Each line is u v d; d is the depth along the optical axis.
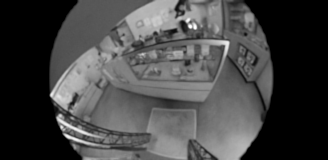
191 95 0.683
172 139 0.453
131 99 1.263
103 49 3.330
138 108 1.056
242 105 0.367
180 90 0.668
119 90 1.641
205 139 0.400
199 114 0.683
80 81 1.074
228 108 0.510
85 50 0.108
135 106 1.104
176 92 0.726
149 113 0.934
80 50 0.075
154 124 0.636
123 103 1.236
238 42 0.565
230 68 0.931
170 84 0.638
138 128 0.768
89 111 1.116
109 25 0.104
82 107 0.882
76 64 0.867
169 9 1.124
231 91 0.638
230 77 0.804
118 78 1.001
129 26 1.865
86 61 1.288
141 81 0.781
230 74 0.843
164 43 0.342
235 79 0.711
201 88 0.536
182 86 0.603
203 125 0.551
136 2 0.065
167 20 1.486
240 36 0.415
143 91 1.031
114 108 1.185
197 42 0.271
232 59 0.949
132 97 1.298
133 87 1.055
